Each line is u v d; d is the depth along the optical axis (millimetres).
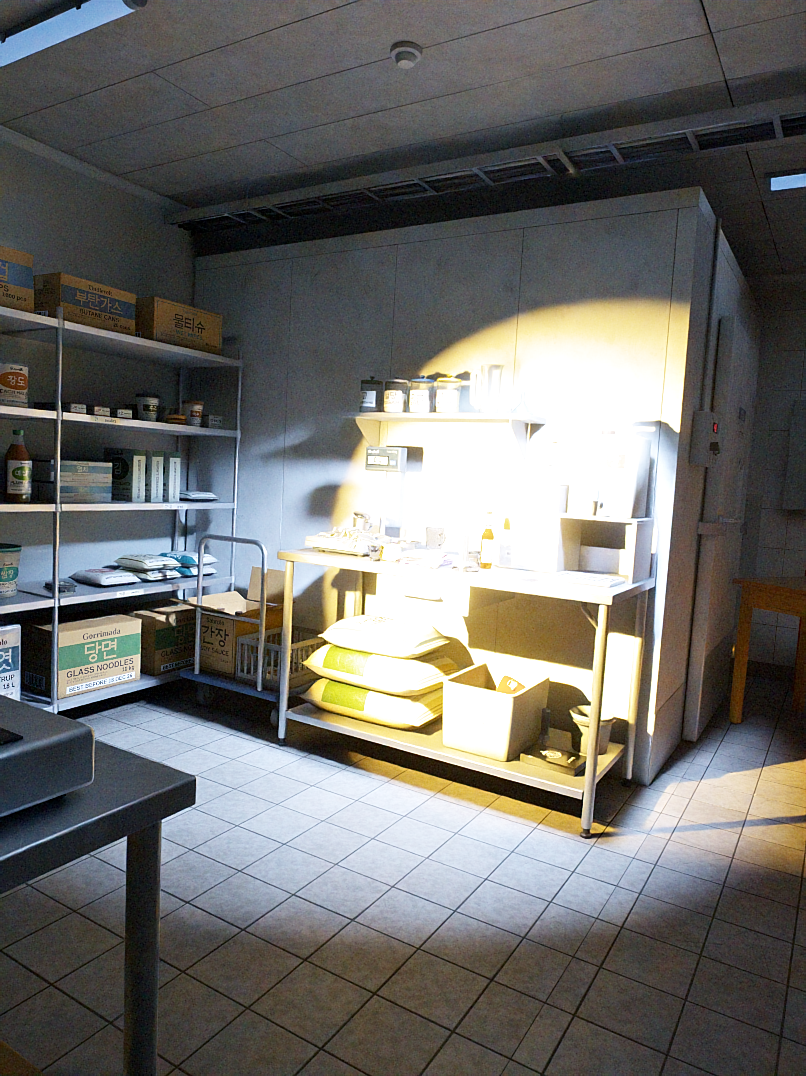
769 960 1920
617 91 2630
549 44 2369
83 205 3577
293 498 3889
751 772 3218
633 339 2951
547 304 3127
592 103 2724
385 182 3264
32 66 2672
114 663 3468
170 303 3562
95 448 3767
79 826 713
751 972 1868
